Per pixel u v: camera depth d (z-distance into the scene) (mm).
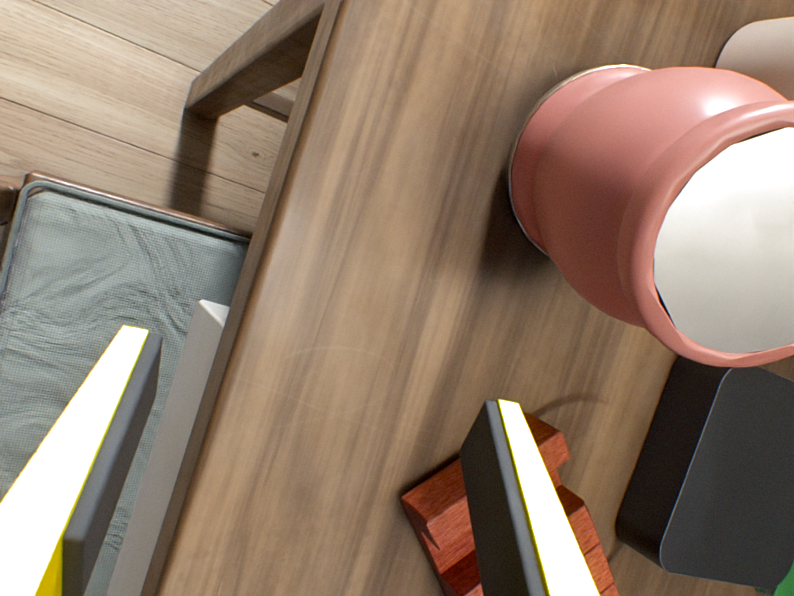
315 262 236
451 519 249
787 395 320
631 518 317
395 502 269
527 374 286
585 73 242
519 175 249
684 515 303
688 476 300
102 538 73
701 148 151
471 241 262
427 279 256
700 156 151
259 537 246
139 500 328
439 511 249
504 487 84
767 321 168
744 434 311
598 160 183
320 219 233
